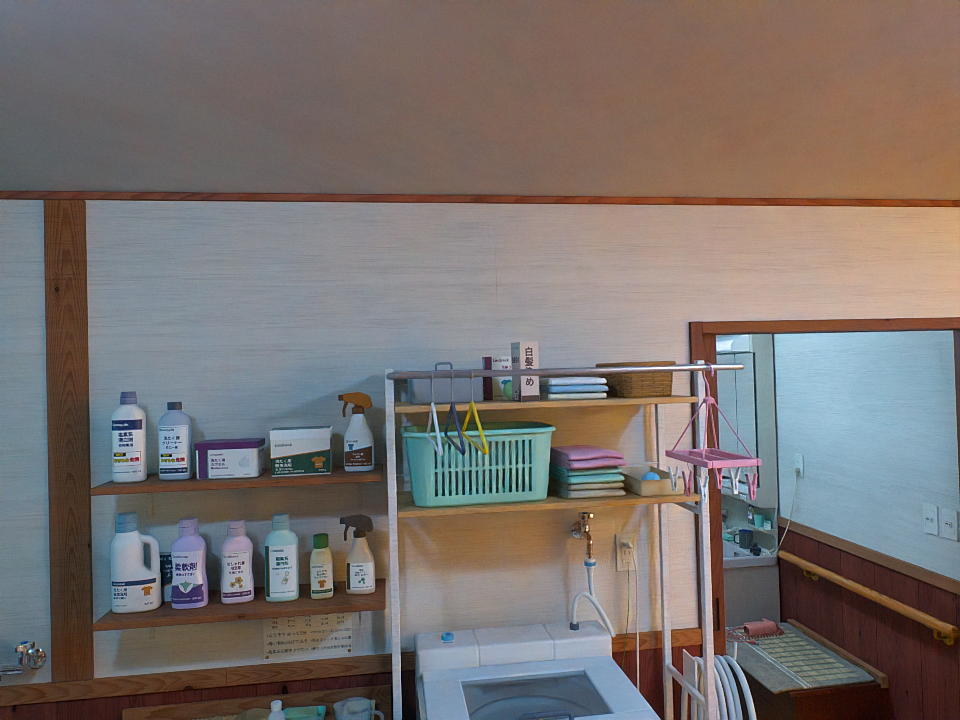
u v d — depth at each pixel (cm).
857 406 302.2
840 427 313.9
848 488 309.5
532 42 110.1
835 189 209.1
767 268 218.2
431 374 145.8
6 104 128.9
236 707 190.5
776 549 363.4
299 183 186.9
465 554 202.7
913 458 270.7
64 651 185.6
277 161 167.3
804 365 339.8
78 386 187.4
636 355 211.5
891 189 211.0
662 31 107.6
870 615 296.2
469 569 202.8
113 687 186.6
